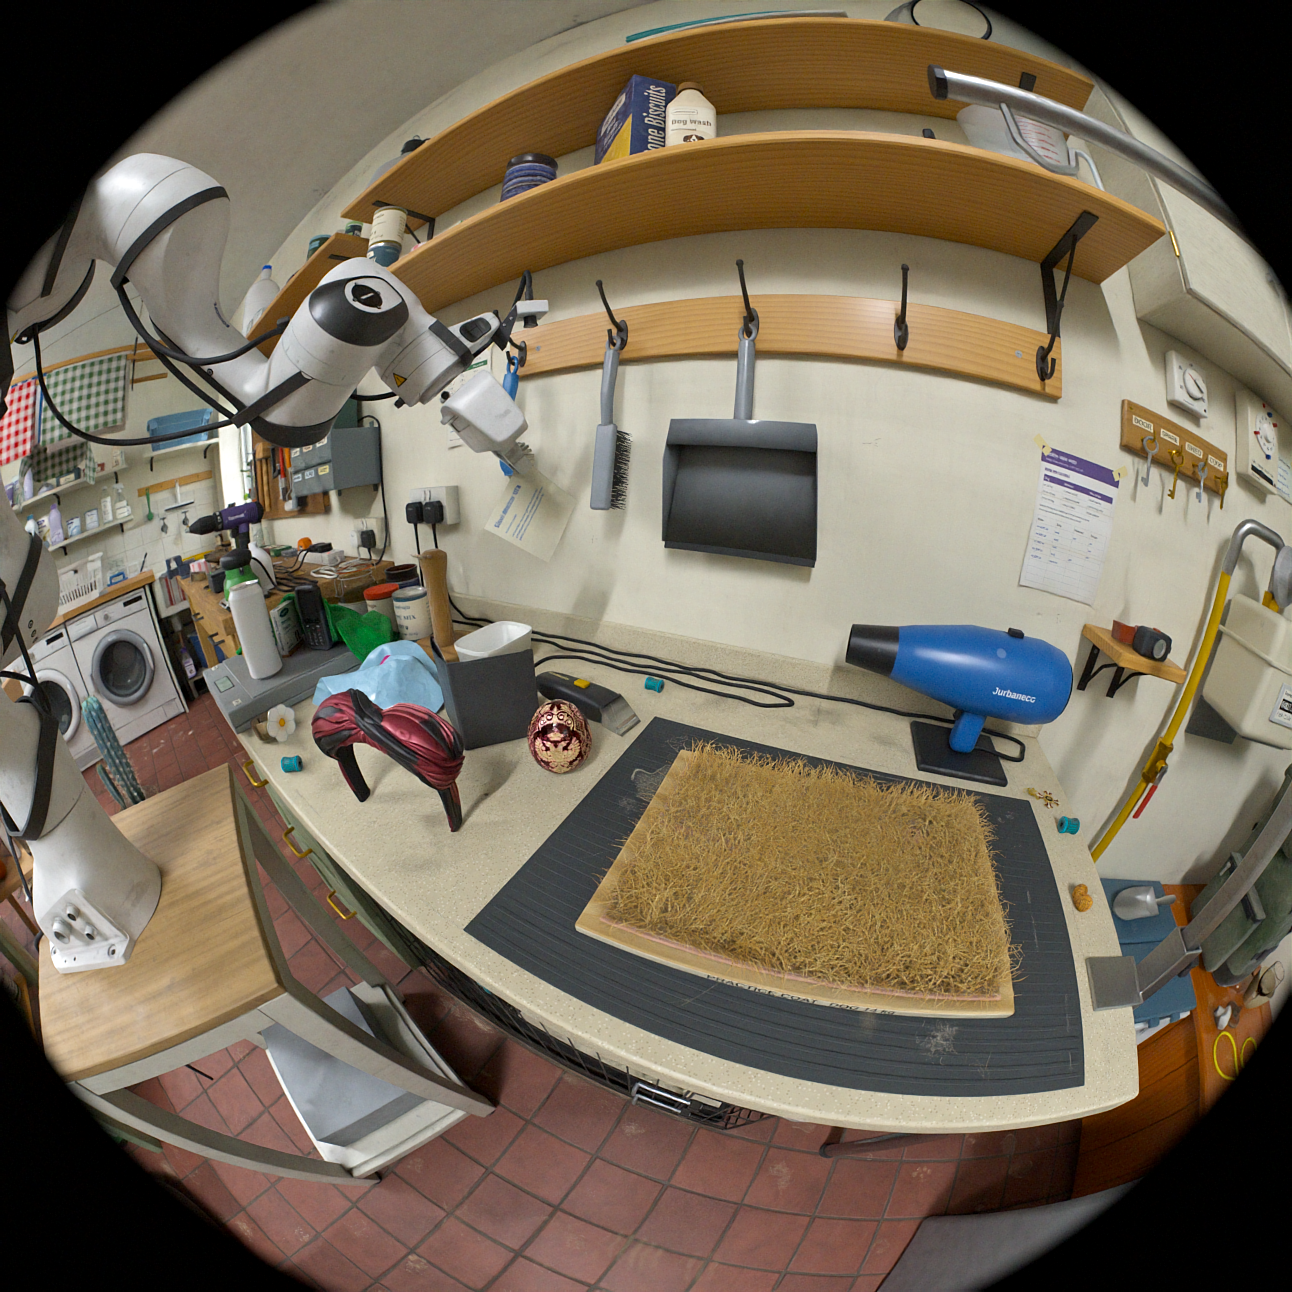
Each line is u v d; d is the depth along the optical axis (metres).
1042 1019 0.150
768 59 0.168
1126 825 0.449
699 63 0.197
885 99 0.188
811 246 0.411
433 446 0.850
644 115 0.266
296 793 0.390
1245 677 0.195
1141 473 0.306
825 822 0.363
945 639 0.434
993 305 0.335
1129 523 0.344
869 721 0.584
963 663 0.414
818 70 0.168
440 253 0.453
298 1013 0.194
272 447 1.158
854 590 0.596
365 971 0.601
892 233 0.350
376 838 0.357
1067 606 0.440
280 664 0.567
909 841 0.331
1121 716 0.427
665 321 0.535
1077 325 0.276
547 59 0.294
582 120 0.343
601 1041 0.209
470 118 0.287
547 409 0.698
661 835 0.358
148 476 1.362
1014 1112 0.091
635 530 0.718
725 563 0.672
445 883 0.323
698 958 0.244
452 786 0.365
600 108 0.313
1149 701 0.389
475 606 0.943
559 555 0.806
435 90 0.355
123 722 1.194
